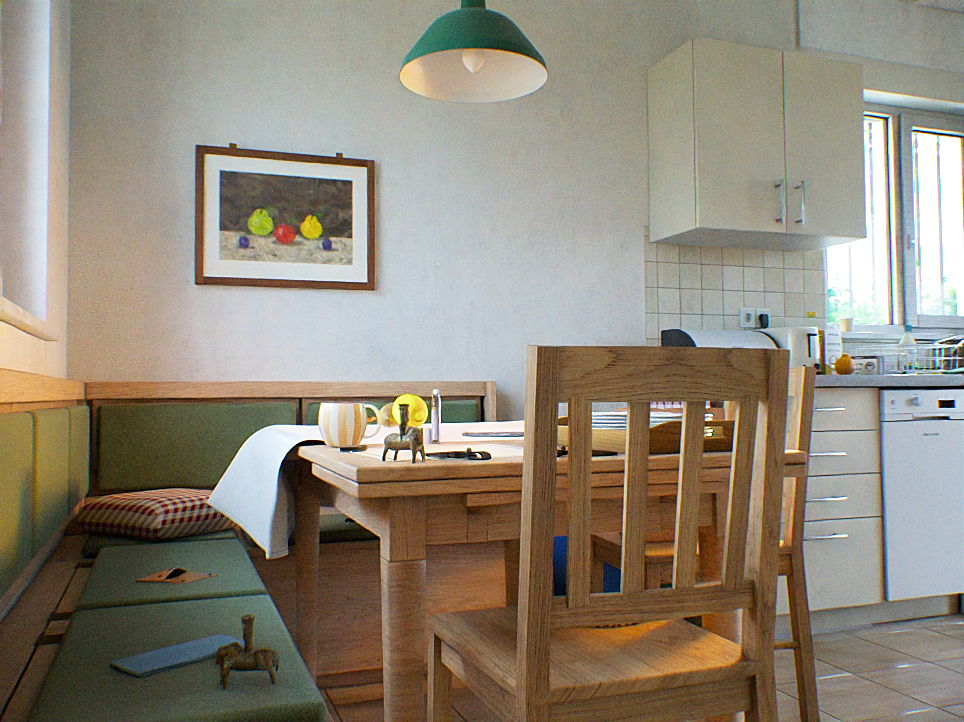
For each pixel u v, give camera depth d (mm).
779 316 3642
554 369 1133
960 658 2744
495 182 3221
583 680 1199
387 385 2986
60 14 2487
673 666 1257
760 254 3620
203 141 2867
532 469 1134
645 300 3421
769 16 3687
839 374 3146
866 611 3112
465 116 3191
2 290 2167
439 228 3138
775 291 3638
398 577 1337
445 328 3130
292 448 1848
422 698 1345
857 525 3033
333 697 2433
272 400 2870
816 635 3015
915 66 3960
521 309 3236
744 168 3195
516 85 2091
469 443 1812
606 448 1537
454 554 2626
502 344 3204
